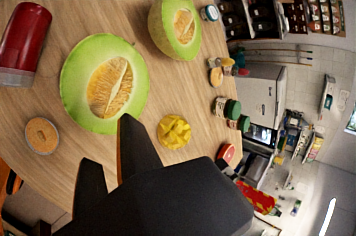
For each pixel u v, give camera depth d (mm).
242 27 1522
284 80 1464
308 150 1777
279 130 1728
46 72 146
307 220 1143
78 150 213
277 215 1519
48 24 102
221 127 524
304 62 1296
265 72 1568
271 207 315
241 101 1961
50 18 99
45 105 157
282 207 1576
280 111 1595
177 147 336
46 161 167
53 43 140
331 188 1227
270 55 1556
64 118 186
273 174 2195
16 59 69
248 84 1677
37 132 138
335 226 657
